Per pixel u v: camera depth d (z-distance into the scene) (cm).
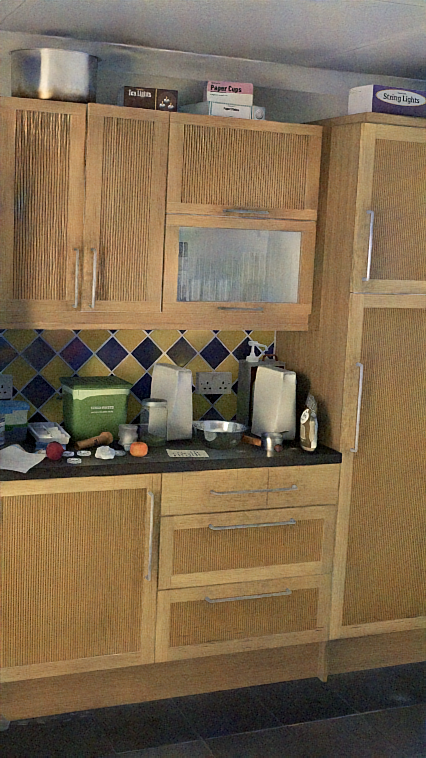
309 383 386.1
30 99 322.1
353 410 362.7
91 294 338.2
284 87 397.1
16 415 353.6
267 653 373.0
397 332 365.3
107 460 334.5
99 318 345.0
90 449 349.5
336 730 342.6
